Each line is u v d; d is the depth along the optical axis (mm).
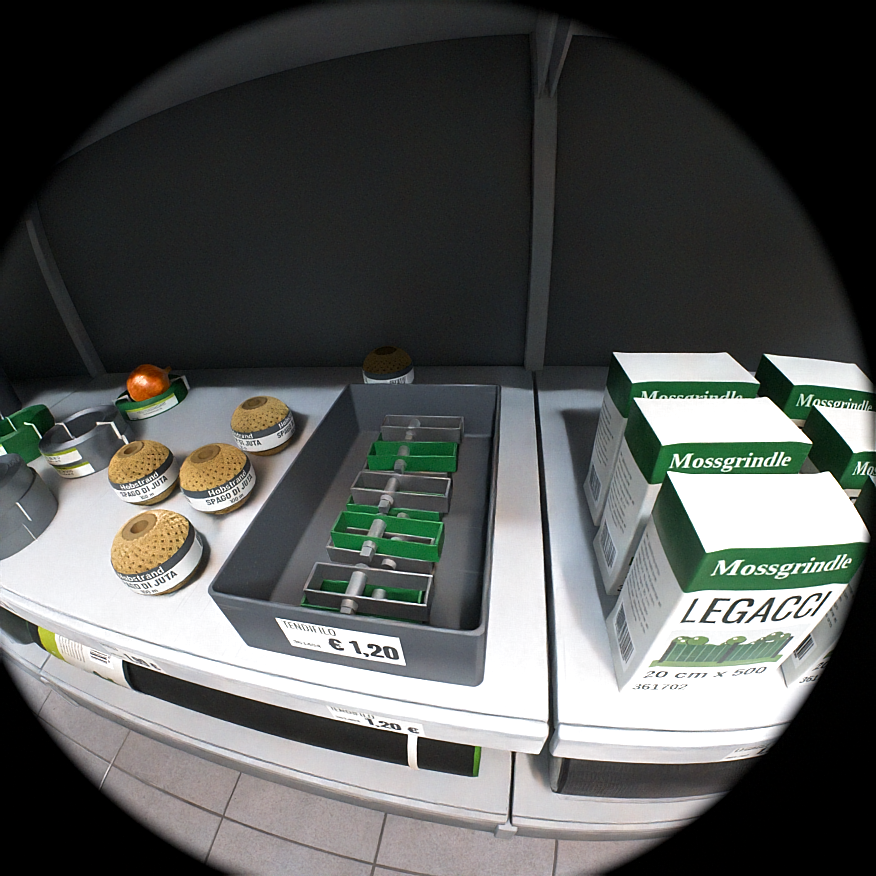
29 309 834
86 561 417
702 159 458
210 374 805
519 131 492
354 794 561
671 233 525
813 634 225
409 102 494
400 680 293
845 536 162
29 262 753
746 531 176
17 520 428
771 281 524
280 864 572
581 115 464
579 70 431
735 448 232
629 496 283
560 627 313
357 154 546
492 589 349
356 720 300
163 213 647
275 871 560
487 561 277
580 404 573
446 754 489
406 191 566
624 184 503
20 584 393
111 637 338
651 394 303
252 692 314
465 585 350
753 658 223
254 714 552
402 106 498
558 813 508
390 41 422
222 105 527
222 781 693
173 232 666
